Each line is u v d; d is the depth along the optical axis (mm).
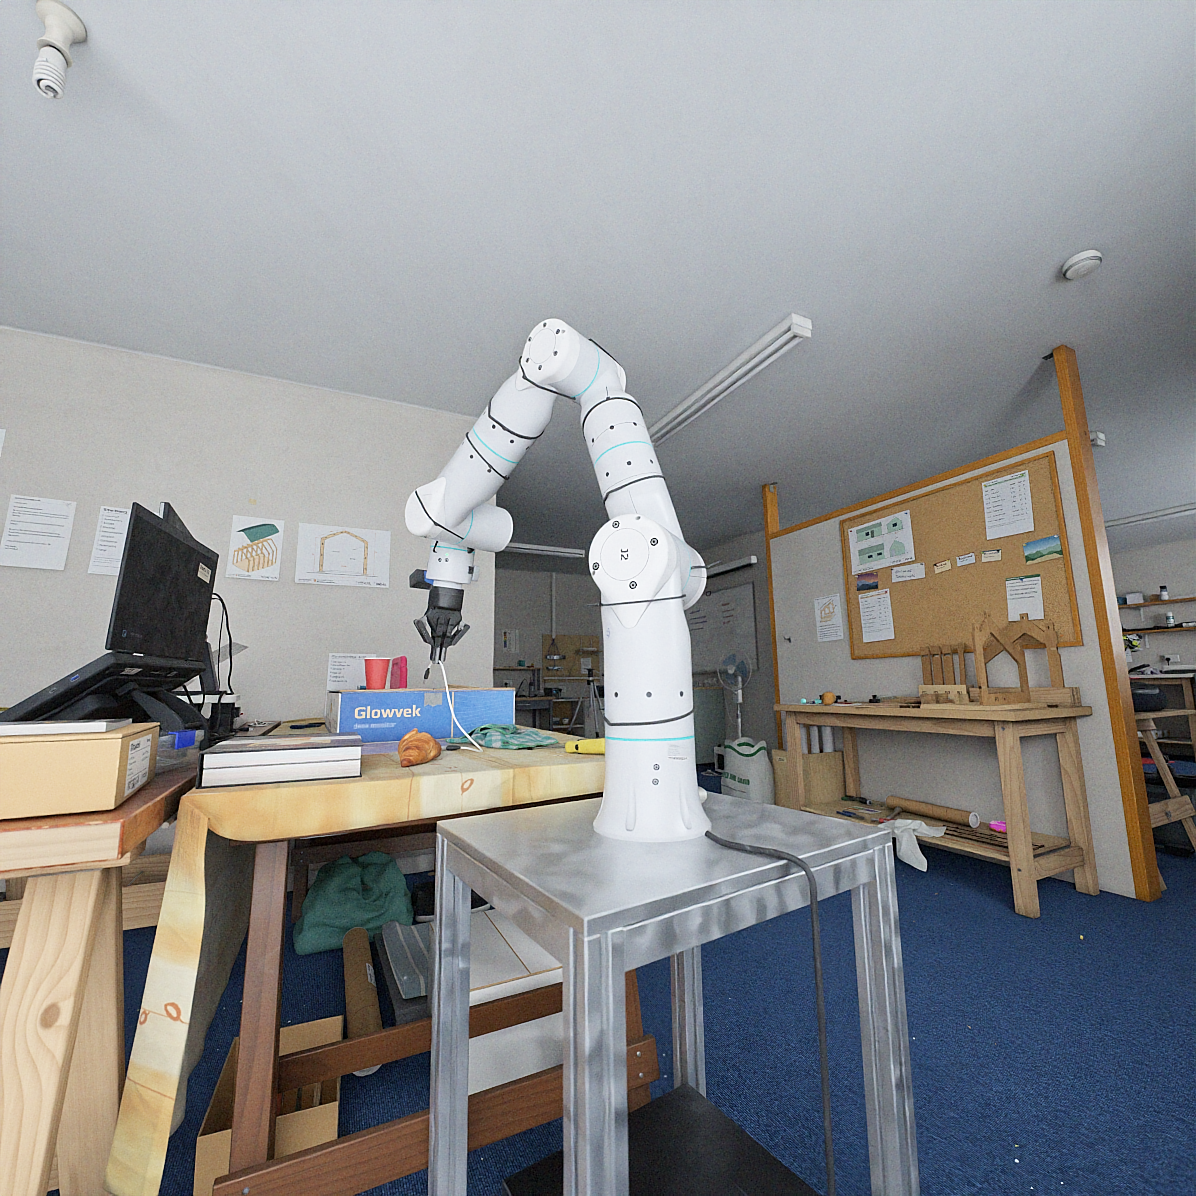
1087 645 2355
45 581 2204
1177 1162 970
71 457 2299
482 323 2309
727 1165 715
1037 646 2511
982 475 2772
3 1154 527
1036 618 2521
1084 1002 1475
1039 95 1415
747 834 697
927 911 2096
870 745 3286
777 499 4590
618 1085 448
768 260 1983
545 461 3747
